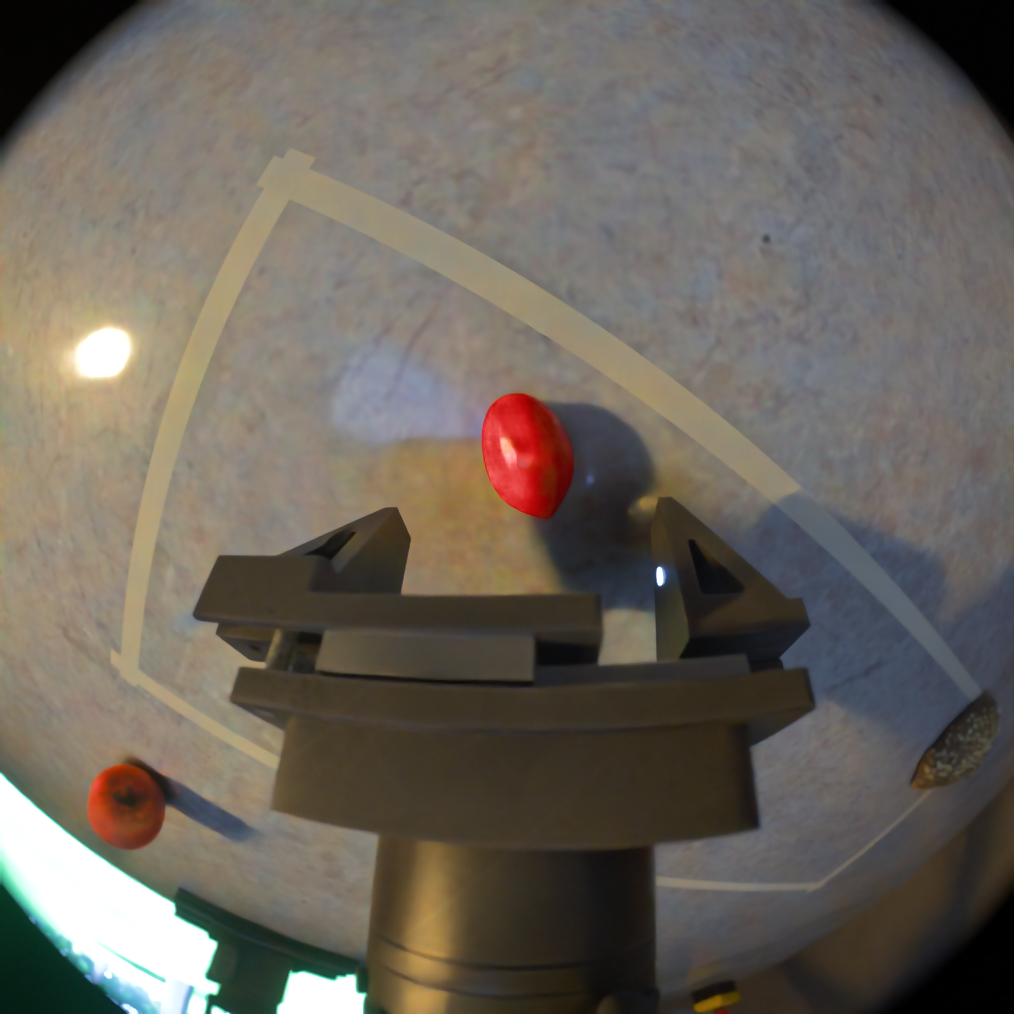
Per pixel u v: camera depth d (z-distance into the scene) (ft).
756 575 0.331
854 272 0.470
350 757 0.208
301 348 0.496
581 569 0.600
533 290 0.485
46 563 0.579
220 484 0.547
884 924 2.125
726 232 0.461
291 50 0.351
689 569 0.345
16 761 0.846
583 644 0.251
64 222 0.391
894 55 0.315
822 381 0.522
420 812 0.187
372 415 0.527
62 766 0.805
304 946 1.111
